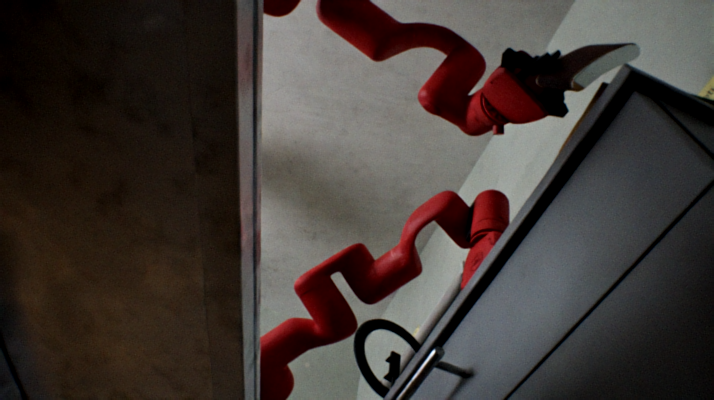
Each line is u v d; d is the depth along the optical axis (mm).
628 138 411
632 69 428
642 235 348
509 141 1898
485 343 518
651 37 1204
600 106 453
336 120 2169
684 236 310
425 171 2255
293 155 2288
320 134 2215
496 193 1028
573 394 352
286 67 2065
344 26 907
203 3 316
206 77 343
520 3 1828
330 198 2393
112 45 378
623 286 346
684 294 292
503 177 1810
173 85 390
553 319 414
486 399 469
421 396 631
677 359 278
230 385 529
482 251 914
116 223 474
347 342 2873
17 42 385
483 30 1896
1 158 448
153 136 417
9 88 408
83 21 370
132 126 414
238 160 377
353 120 2160
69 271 518
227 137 366
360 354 1276
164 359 579
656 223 339
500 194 1028
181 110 401
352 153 2248
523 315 465
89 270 513
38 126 425
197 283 505
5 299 554
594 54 603
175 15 360
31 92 408
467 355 548
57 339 583
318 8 921
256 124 401
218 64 337
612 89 444
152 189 447
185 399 618
